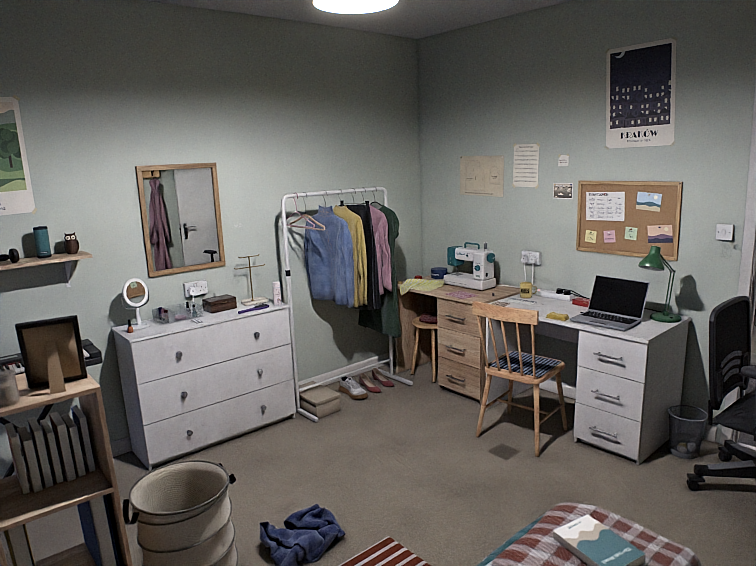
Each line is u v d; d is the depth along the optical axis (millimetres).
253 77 3592
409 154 4582
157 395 3113
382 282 4004
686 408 3319
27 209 2857
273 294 3585
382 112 4334
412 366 4467
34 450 1691
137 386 3031
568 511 1624
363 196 4330
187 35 3273
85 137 2994
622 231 3440
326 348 4302
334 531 2490
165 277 3403
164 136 3276
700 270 3130
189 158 3395
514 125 3915
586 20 3379
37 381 1665
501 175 4071
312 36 3831
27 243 2881
